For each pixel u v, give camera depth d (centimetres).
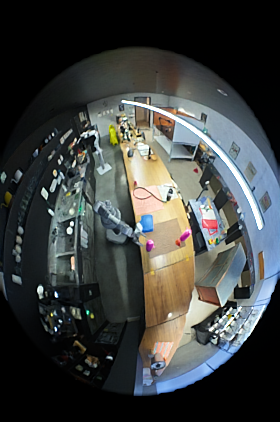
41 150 75.6
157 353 52.3
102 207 84.7
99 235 220.7
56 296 67.2
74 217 144.5
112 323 132.8
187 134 225.2
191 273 95.7
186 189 266.8
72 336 52.7
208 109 144.8
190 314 137.1
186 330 119.9
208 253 189.0
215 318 96.7
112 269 189.6
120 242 187.1
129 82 64.4
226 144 159.7
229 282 86.4
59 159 151.3
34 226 82.1
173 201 135.8
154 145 379.7
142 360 48.5
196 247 176.4
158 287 93.2
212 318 104.2
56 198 147.9
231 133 114.7
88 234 180.1
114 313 150.5
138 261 195.2
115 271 187.9
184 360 50.3
